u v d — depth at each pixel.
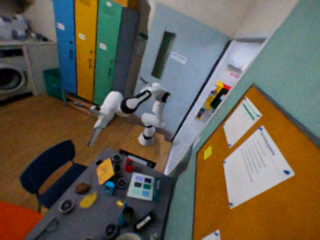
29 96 2.307
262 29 0.918
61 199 0.864
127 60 2.041
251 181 0.421
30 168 0.891
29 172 0.890
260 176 0.399
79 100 2.384
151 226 0.930
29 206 1.293
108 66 1.806
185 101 2.178
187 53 1.811
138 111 2.521
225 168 0.585
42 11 2.100
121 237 0.795
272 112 0.470
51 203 1.035
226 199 0.494
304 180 0.291
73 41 1.738
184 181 1.043
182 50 1.807
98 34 1.619
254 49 4.294
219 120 0.922
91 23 1.572
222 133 0.764
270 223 0.317
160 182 1.198
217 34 1.623
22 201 1.302
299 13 0.598
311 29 0.486
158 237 0.897
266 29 0.856
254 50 4.307
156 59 1.953
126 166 1.129
